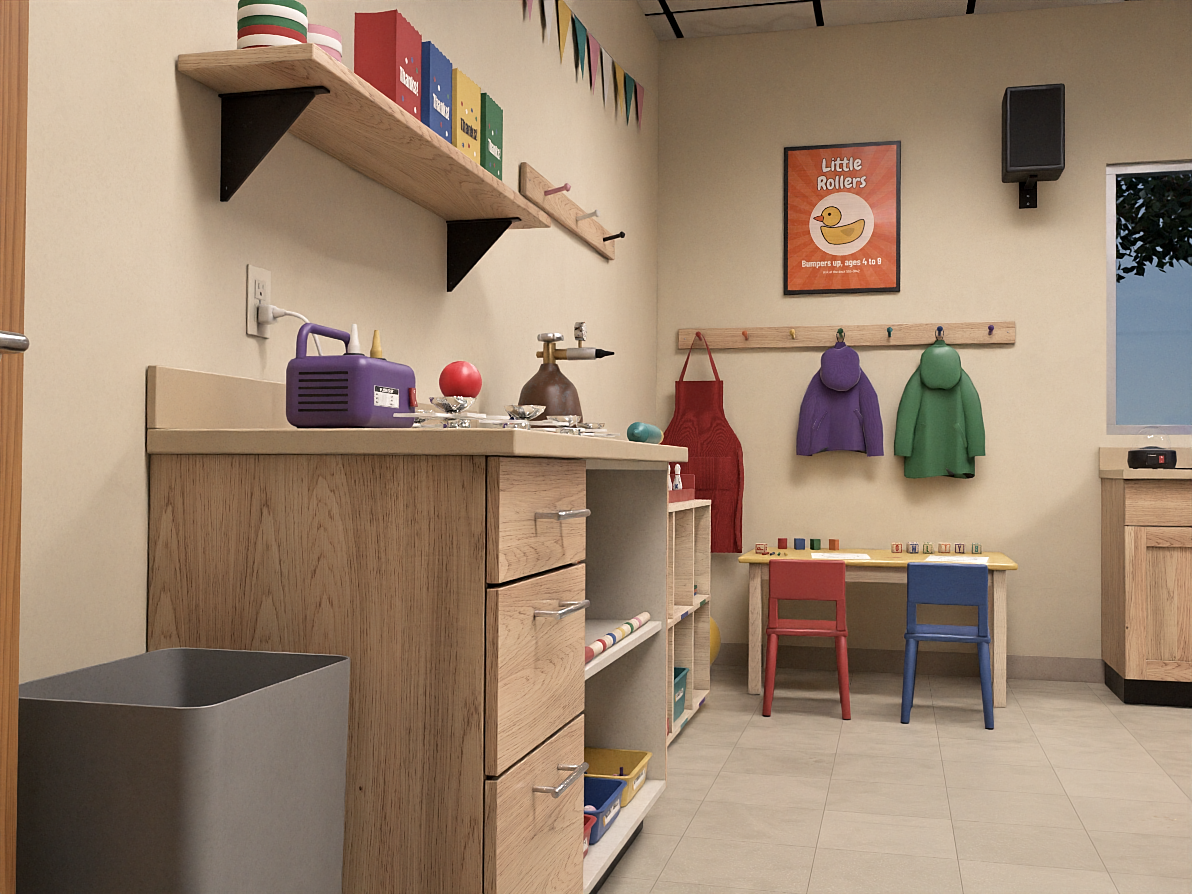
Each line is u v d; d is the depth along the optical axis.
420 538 1.572
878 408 4.918
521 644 1.639
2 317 1.147
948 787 3.179
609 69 4.322
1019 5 4.836
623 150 4.593
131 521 1.639
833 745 3.656
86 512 1.547
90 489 1.555
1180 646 4.248
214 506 1.648
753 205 5.148
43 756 1.256
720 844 2.682
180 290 1.750
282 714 1.367
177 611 1.659
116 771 1.234
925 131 4.977
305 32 1.782
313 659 1.570
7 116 1.153
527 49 3.394
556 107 3.685
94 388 1.562
